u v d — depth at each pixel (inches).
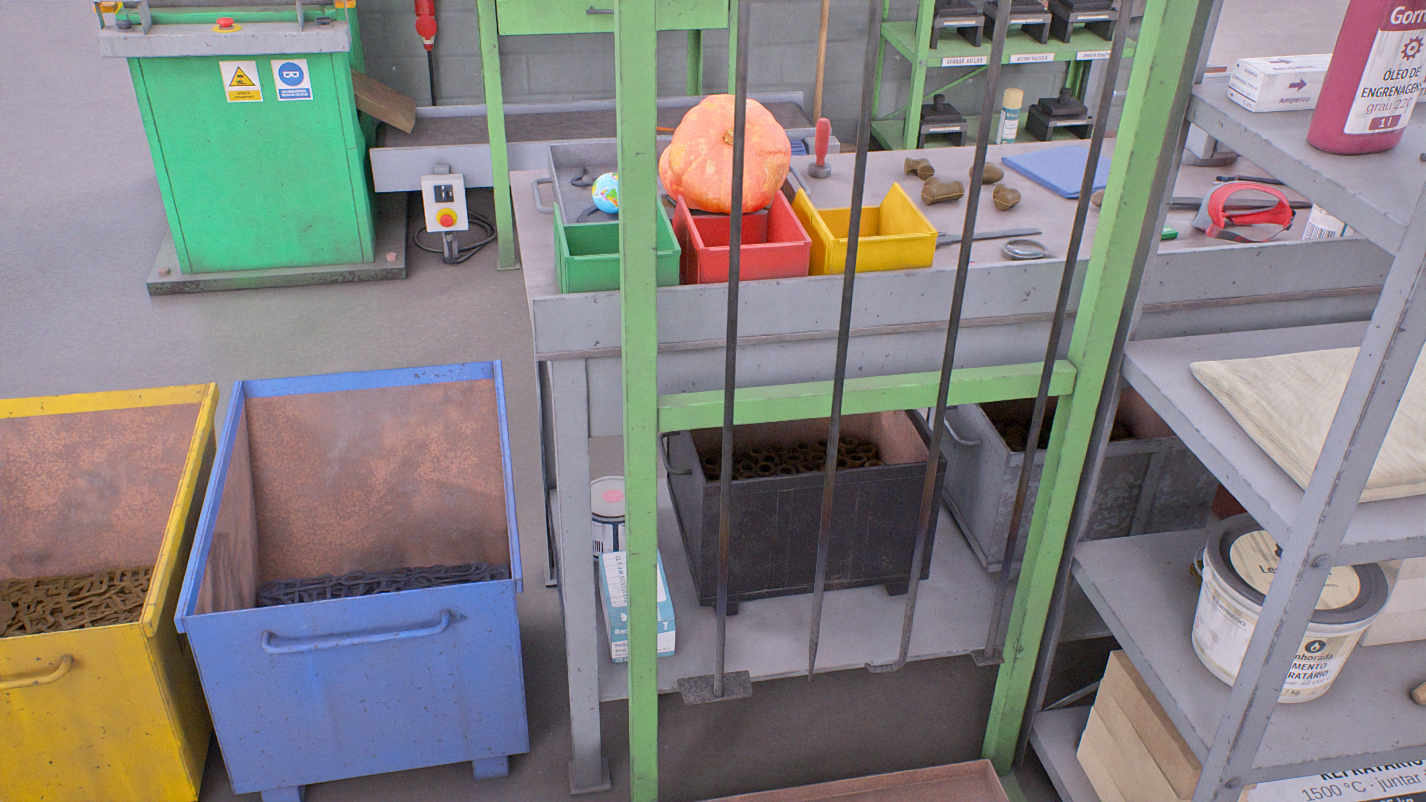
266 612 69.49
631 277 55.48
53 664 68.56
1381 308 45.42
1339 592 60.47
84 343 127.47
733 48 134.71
